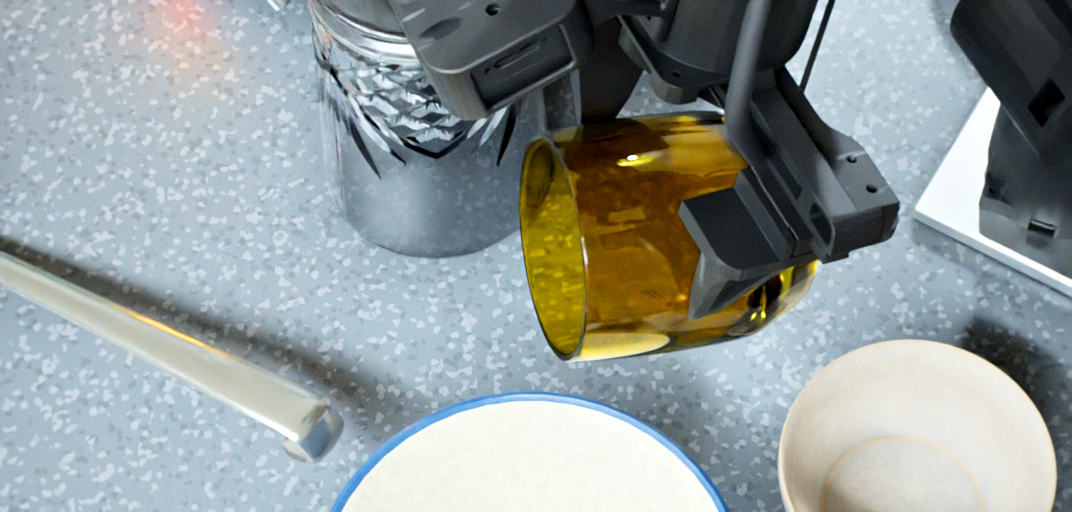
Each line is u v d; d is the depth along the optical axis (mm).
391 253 928
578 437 824
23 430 892
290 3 989
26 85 970
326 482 880
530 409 820
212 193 943
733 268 652
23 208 941
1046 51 807
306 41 979
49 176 948
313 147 953
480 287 920
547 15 619
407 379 901
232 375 847
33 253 930
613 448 821
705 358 903
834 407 866
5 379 903
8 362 907
